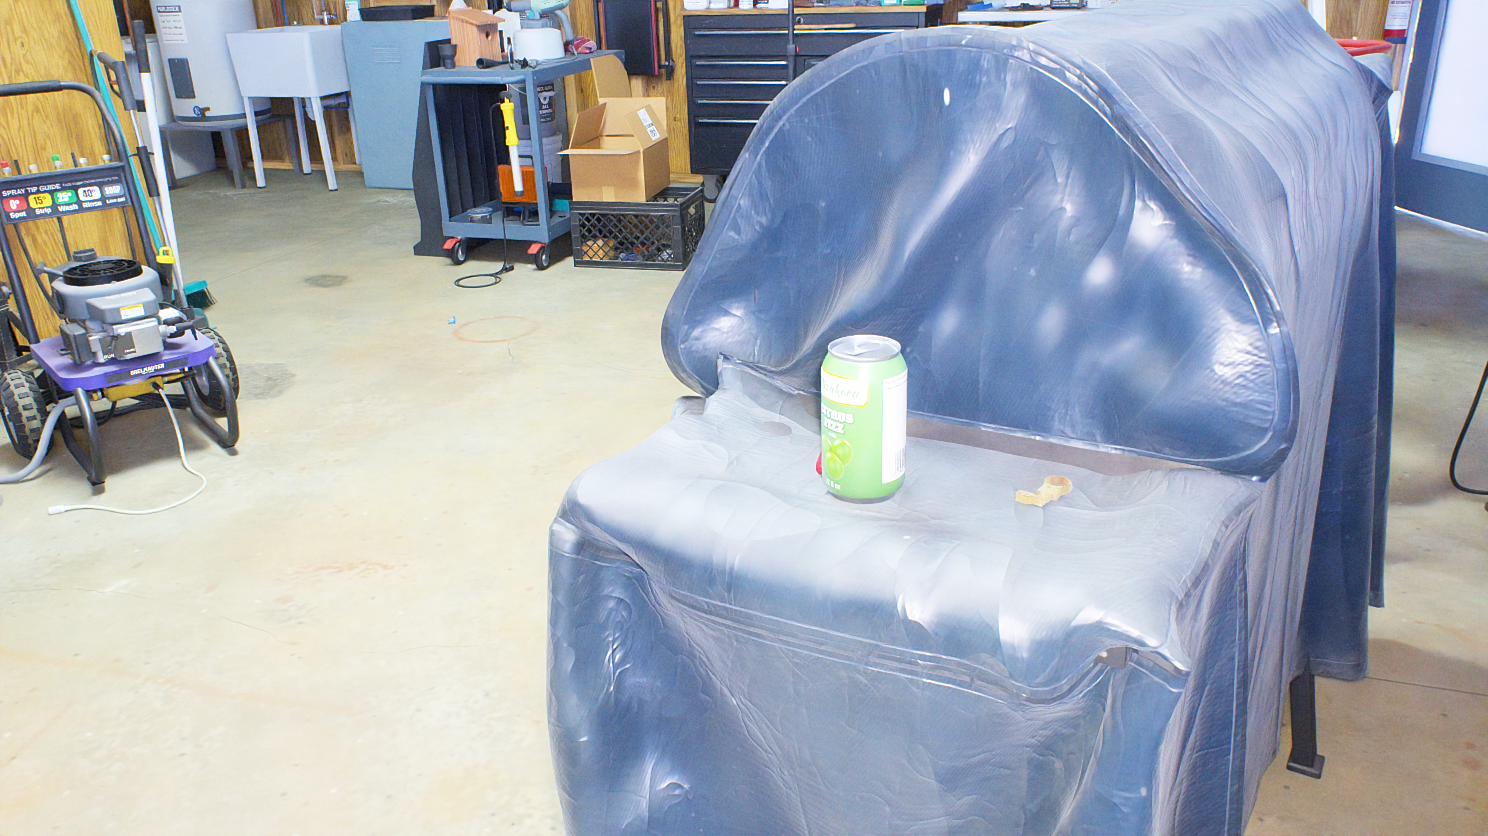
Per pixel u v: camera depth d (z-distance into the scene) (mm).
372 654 2214
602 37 6376
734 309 1165
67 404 3023
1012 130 921
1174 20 1162
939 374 1035
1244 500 868
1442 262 4456
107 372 2876
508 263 4802
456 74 4580
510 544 2604
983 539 831
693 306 1159
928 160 965
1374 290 1566
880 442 874
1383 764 1831
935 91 947
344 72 6533
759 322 1159
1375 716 1941
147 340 2905
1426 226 4978
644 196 4640
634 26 6137
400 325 4158
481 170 5163
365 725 2012
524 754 1925
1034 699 753
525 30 4859
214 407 3381
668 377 3568
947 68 931
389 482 2930
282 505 2828
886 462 882
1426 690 2002
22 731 2029
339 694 2097
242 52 6372
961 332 1019
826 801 910
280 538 2667
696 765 1002
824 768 891
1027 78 899
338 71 6483
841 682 837
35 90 3178
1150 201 893
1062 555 801
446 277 4747
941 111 948
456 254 4875
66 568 2570
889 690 818
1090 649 737
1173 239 895
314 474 2991
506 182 5051
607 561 958
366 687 2116
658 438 1018
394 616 2338
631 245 5073
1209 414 900
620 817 983
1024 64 894
